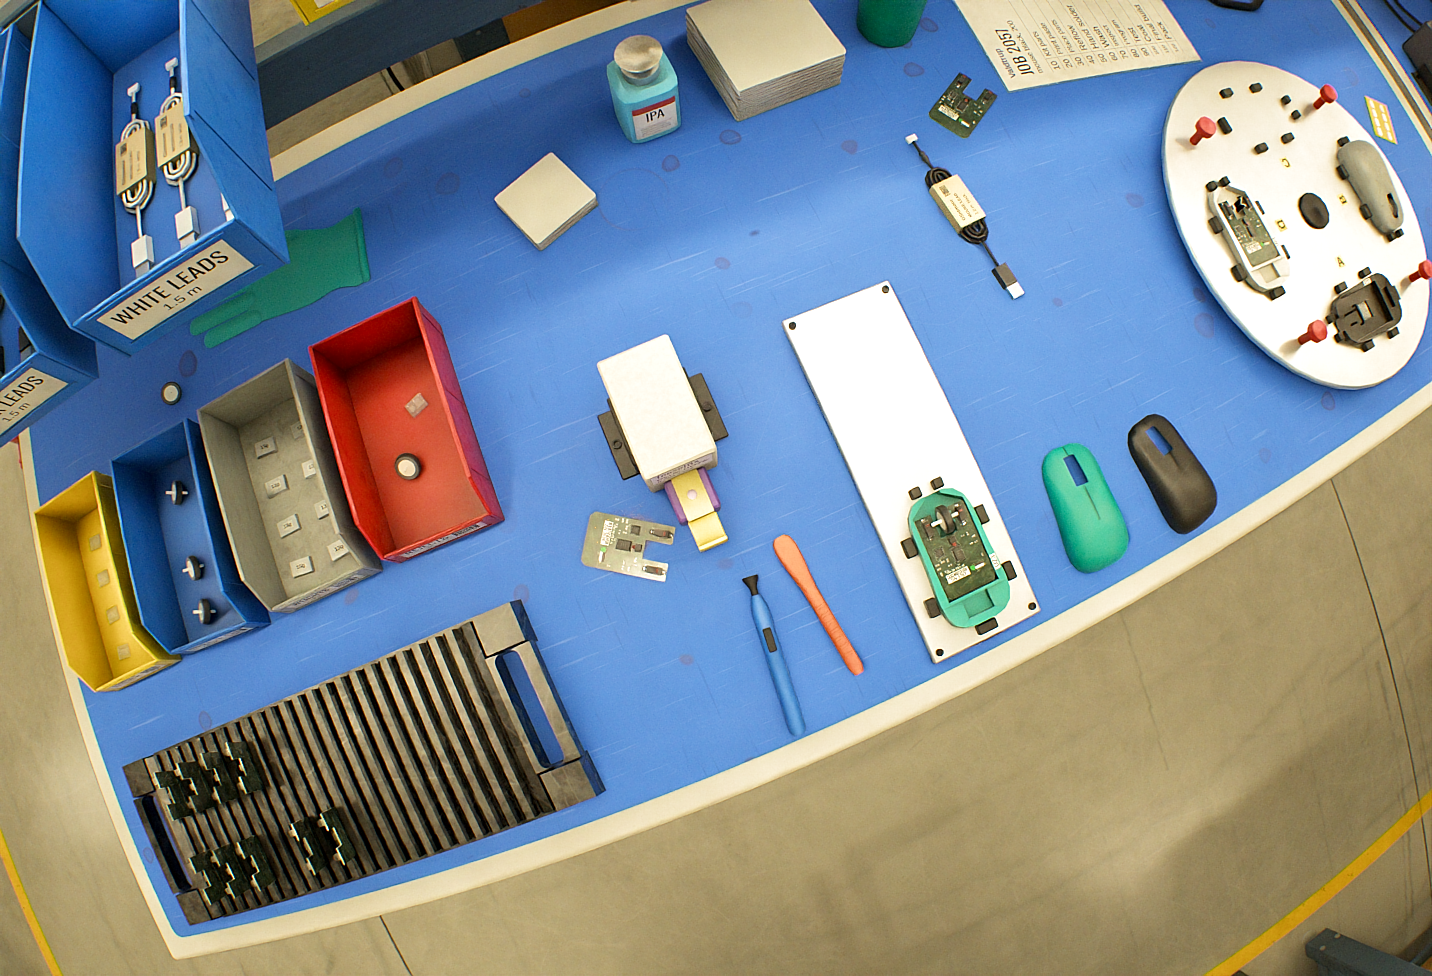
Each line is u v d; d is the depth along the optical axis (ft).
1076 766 5.036
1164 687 5.120
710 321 2.509
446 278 2.531
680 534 2.403
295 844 2.136
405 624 2.351
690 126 2.624
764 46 2.482
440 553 2.387
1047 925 4.842
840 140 2.619
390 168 2.601
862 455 2.417
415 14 2.221
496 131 2.622
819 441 2.450
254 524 2.318
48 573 2.122
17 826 4.774
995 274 2.534
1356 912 4.761
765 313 2.514
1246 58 2.739
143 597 2.138
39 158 1.265
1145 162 2.629
